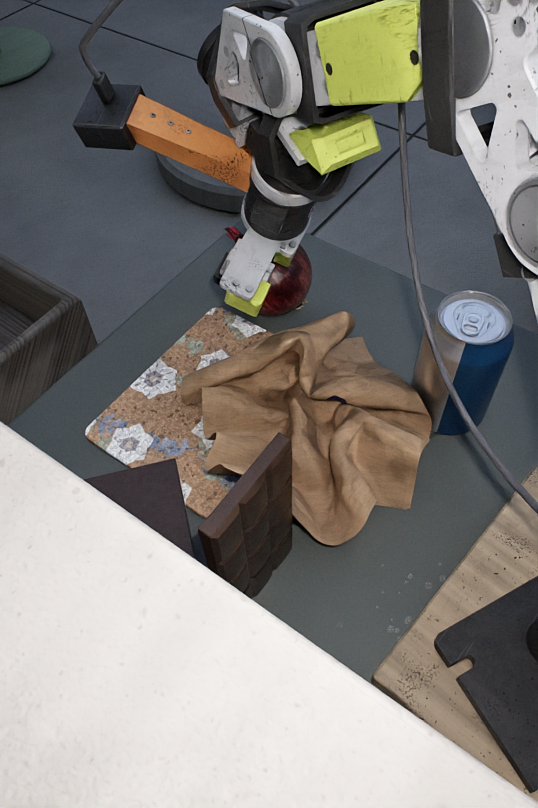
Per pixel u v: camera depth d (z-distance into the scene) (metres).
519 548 0.473
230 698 0.166
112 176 1.666
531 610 0.438
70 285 1.432
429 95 0.265
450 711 0.411
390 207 1.564
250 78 0.385
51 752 0.160
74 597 0.183
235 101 0.416
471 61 0.241
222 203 1.540
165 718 0.164
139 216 1.568
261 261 0.511
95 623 0.178
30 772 0.157
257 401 0.562
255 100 0.392
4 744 0.161
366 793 0.153
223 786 0.155
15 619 0.180
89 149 1.741
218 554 0.360
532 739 0.392
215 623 0.178
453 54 0.246
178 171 1.557
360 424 0.490
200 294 0.661
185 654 0.173
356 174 1.645
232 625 0.177
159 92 1.905
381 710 0.164
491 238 1.488
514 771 0.390
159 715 0.164
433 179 1.624
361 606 0.468
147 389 0.585
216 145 0.475
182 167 1.563
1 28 2.130
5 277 0.873
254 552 0.415
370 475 0.507
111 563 0.189
